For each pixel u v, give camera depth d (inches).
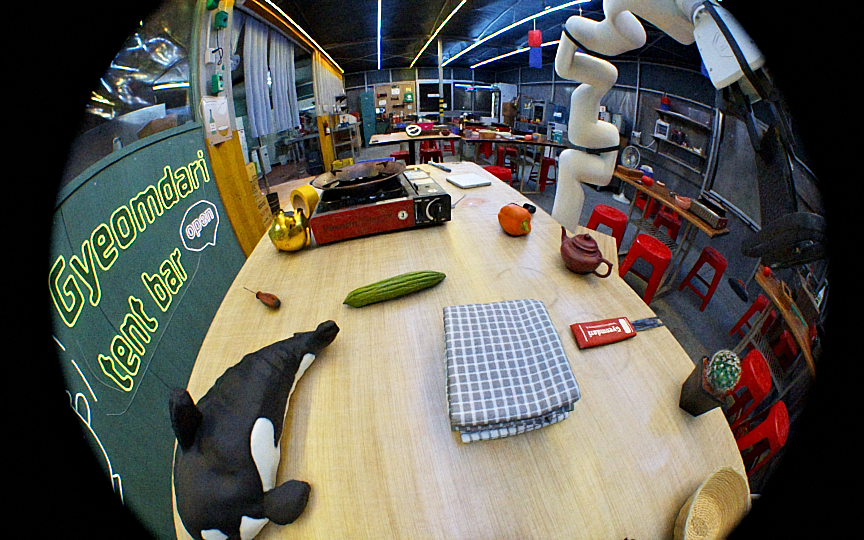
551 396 8.40
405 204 22.74
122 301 12.15
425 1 71.49
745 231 45.52
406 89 238.76
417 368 12.61
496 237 23.43
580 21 9.39
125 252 13.28
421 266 19.88
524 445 8.92
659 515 3.53
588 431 8.87
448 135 90.37
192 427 4.80
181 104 70.76
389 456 8.74
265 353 10.12
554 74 150.43
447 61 198.78
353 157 183.52
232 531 2.71
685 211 37.61
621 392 10.16
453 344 10.78
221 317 14.89
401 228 25.21
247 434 6.39
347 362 12.79
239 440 5.95
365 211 21.92
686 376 9.55
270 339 13.70
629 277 62.94
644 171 55.77
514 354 10.27
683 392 8.48
